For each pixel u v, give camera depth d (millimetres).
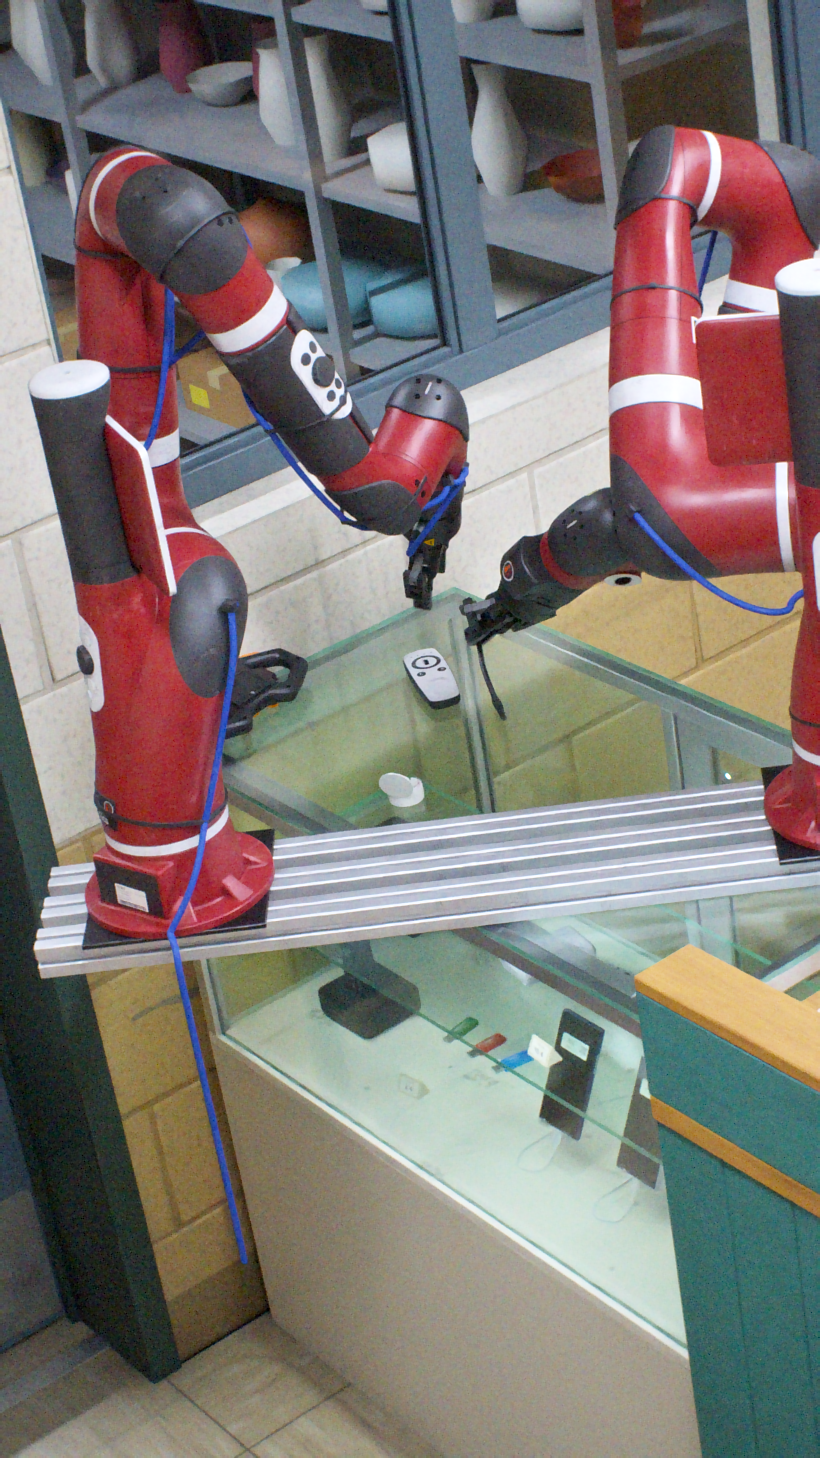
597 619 4024
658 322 3052
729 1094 2731
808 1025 2670
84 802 3578
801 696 2999
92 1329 4057
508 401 3818
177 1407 3892
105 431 2866
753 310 3204
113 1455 3828
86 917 3148
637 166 3124
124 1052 3737
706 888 3047
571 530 3218
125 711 2989
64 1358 4013
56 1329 4074
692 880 3042
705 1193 2850
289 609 3684
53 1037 3703
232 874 3103
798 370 2824
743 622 4210
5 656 3429
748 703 4268
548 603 3313
